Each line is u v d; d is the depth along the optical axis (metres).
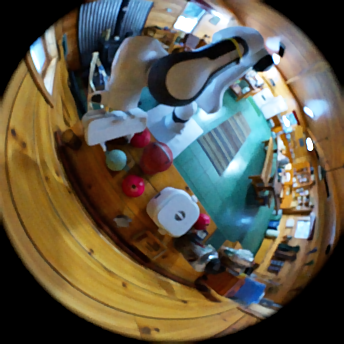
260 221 2.282
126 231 0.370
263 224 2.378
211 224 0.547
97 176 0.374
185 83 0.122
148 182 0.462
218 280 0.345
